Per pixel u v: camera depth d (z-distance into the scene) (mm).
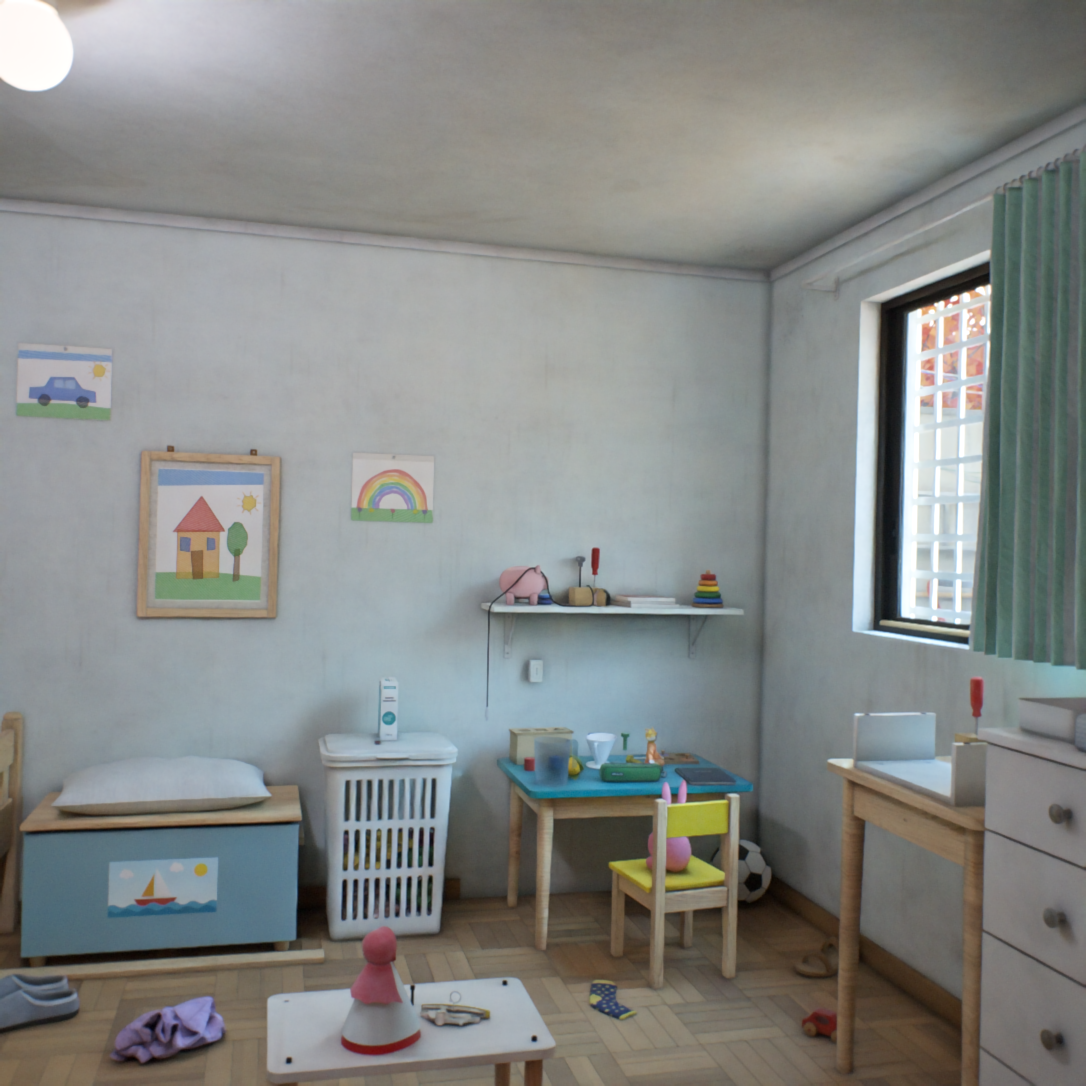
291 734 3633
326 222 3576
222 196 3333
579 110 2605
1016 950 1937
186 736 3551
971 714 2839
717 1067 2591
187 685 3552
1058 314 2346
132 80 2501
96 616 3483
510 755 3715
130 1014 2793
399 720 3722
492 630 3802
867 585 3437
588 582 3889
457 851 3771
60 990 2801
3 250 3417
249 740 3600
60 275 3458
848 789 2581
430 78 2448
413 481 3730
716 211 3353
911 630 3238
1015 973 1937
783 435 3928
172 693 3540
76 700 3468
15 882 3340
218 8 2150
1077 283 2351
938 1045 2737
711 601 3829
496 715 3805
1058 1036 1820
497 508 3807
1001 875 1981
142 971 3042
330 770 3325
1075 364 2348
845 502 3491
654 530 3950
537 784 3354
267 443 3615
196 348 3559
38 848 3057
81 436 3473
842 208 3292
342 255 3676
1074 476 2346
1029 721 1992
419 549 3739
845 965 2572
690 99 2525
